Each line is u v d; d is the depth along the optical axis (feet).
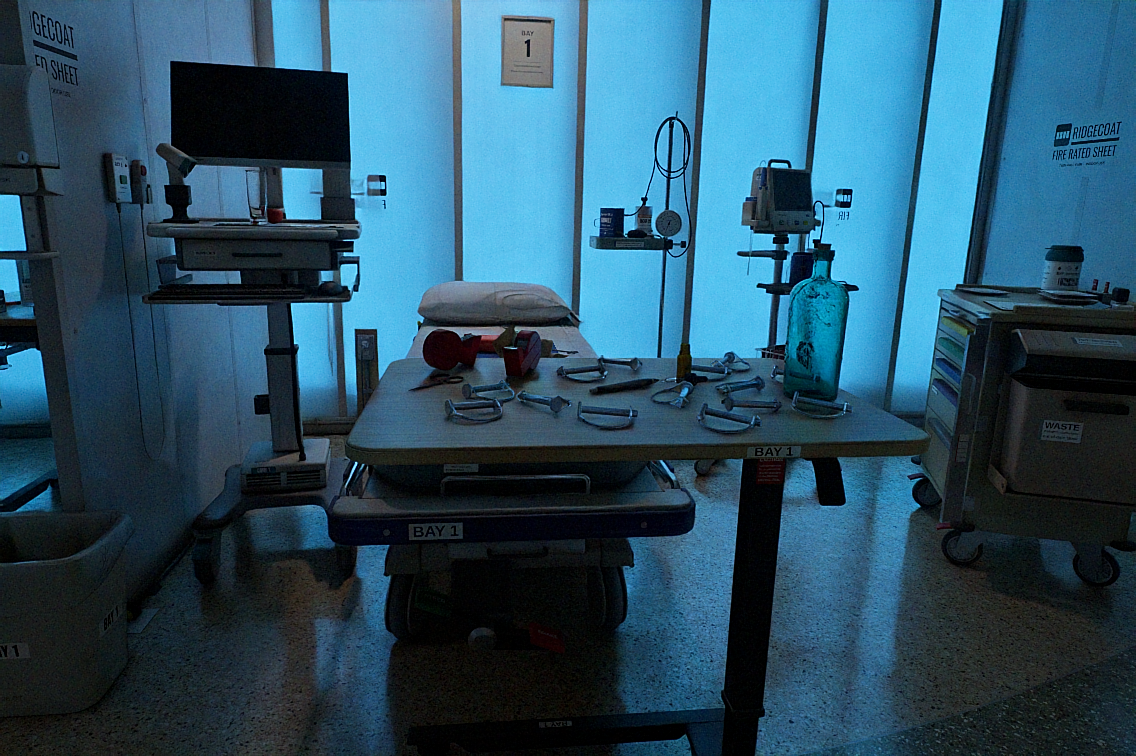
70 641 5.247
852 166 12.063
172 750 5.069
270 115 7.291
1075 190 10.640
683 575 7.663
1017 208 11.797
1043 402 6.756
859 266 12.469
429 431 3.013
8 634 5.160
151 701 5.554
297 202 11.166
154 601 6.921
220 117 7.169
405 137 11.141
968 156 12.260
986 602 7.278
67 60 5.775
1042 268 11.273
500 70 11.085
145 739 5.165
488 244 11.646
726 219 12.012
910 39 11.708
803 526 8.927
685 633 6.619
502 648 5.526
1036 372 7.182
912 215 12.364
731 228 12.056
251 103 7.256
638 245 10.281
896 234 12.414
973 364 7.299
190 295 6.079
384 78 10.921
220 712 5.455
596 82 11.287
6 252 5.419
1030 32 11.507
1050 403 6.743
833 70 11.673
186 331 8.090
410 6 10.740
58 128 5.646
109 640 5.631
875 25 11.597
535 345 4.142
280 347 8.026
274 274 7.676
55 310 5.628
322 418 11.934
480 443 2.879
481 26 10.915
